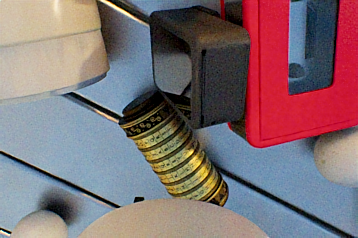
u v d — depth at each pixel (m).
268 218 0.265
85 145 0.249
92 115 0.239
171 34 0.163
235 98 0.157
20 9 0.141
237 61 0.147
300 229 0.268
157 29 0.182
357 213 0.259
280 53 0.164
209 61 0.141
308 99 0.178
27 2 0.141
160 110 0.195
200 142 0.243
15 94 0.152
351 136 0.203
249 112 0.170
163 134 0.200
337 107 0.186
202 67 0.142
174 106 0.182
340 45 0.173
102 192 0.264
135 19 0.213
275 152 0.243
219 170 0.256
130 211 0.100
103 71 0.178
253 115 0.171
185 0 0.207
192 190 0.212
